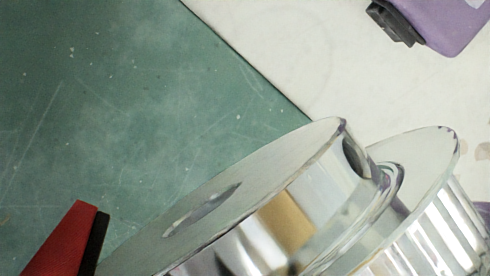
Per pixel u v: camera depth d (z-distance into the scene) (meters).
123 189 0.355
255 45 0.363
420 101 0.410
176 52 0.346
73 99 0.333
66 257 0.113
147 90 0.346
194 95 0.356
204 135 0.363
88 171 0.346
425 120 0.415
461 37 0.362
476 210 0.143
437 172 0.129
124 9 0.331
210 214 0.133
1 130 0.324
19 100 0.324
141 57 0.340
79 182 0.345
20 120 0.326
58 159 0.338
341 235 0.125
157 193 0.362
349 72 0.388
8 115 0.324
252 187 0.133
